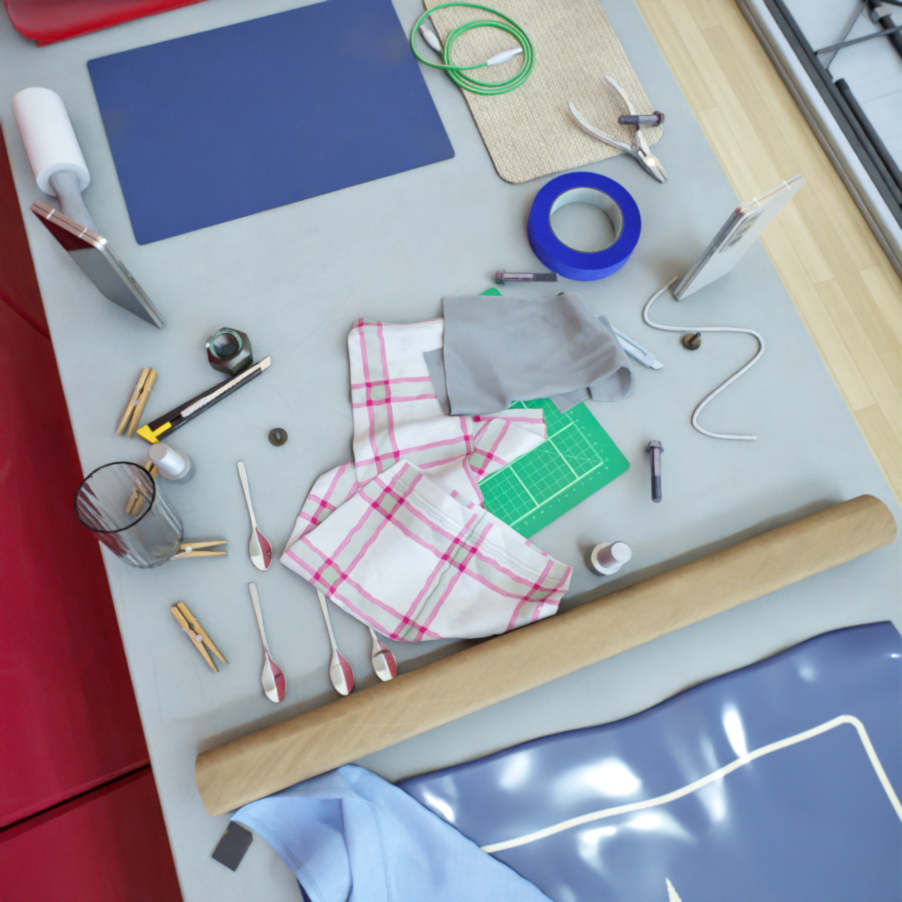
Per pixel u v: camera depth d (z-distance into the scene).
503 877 0.609
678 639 0.680
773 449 0.733
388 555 0.679
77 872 0.636
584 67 0.848
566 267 0.759
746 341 0.765
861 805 0.646
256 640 0.667
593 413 0.737
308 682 0.659
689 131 0.833
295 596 0.679
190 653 0.662
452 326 0.738
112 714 0.810
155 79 0.824
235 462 0.711
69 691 0.729
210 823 0.625
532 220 0.767
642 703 0.663
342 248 0.778
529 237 0.782
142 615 0.669
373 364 0.737
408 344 0.736
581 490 0.712
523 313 0.762
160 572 0.680
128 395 0.726
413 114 0.824
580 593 0.688
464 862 0.608
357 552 0.686
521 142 0.817
